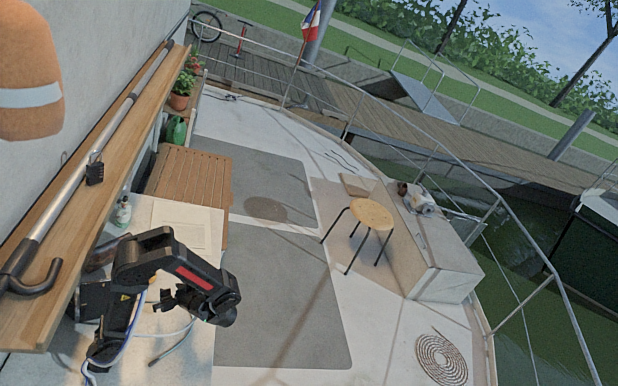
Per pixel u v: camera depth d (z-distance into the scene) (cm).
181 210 139.6
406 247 272.6
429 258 250.6
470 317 272.6
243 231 253.7
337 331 213.8
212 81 464.4
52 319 57.6
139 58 148.7
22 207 72.0
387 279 271.8
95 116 107.1
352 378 191.8
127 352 89.9
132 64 138.9
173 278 113.1
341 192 354.3
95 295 87.9
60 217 76.9
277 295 218.7
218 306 83.6
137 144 105.7
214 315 88.0
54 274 64.6
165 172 206.7
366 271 270.0
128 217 121.2
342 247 282.8
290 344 194.4
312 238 277.4
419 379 207.8
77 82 86.7
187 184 205.9
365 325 226.1
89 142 101.3
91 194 85.7
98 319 93.7
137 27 133.2
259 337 190.6
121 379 84.4
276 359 184.0
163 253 66.8
